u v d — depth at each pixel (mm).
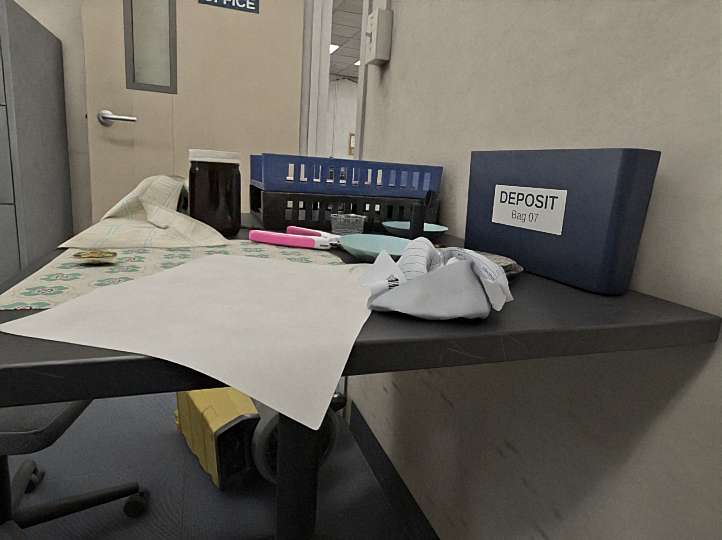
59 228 1935
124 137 1972
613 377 550
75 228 2149
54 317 303
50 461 1260
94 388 250
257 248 599
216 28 1999
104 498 1029
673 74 478
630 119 526
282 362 274
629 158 435
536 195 542
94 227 645
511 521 733
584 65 589
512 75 725
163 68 2127
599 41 566
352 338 302
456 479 891
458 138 878
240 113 2106
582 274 487
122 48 1900
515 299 434
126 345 267
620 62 538
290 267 494
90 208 2152
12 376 236
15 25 1486
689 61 462
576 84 601
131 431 1422
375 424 1306
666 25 485
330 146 11030
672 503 481
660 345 398
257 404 1225
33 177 1638
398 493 1147
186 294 371
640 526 517
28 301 331
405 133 1105
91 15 1842
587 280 481
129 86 1936
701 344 453
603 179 458
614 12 546
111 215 768
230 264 490
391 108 1185
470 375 842
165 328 297
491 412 782
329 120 10888
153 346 268
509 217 586
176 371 263
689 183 463
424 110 1010
